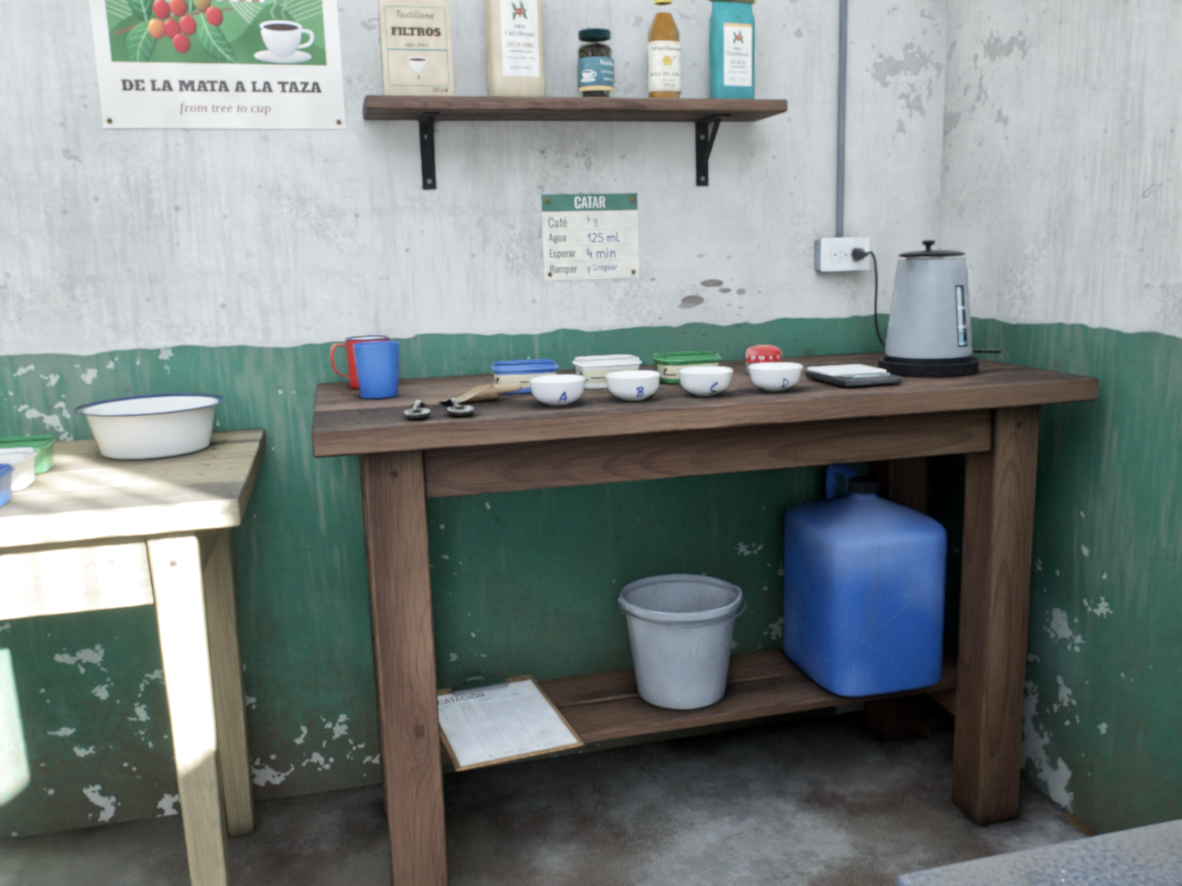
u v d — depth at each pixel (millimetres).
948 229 2228
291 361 1962
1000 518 1828
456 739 1779
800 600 2009
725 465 1687
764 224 2156
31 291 1828
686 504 2223
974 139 2116
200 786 1512
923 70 2186
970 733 1938
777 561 2304
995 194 2063
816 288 2211
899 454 1766
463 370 2049
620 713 1874
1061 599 1958
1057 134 1877
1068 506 1920
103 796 2016
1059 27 1852
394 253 1975
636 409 1559
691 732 2325
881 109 2177
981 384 1721
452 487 1577
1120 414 1775
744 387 1760
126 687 1990
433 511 2084
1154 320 1687
